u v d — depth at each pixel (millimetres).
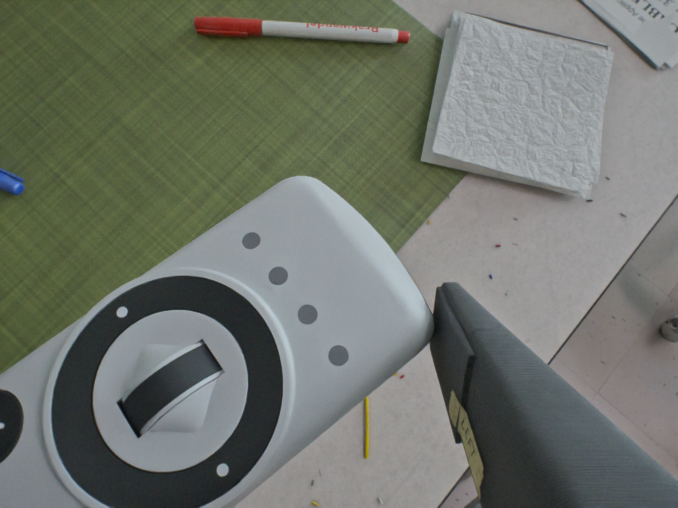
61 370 83
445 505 1008
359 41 311
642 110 313
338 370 84
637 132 309
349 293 87
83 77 303
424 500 259
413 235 290
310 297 87
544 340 279
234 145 296
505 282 286
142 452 80
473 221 293
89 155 292
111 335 85
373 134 301
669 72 319
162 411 78
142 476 78
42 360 86
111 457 79
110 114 298
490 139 290
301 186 96
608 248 292
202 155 294
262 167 294
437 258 287
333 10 319
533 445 55
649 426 1056
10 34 307
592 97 297
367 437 263
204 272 88
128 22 312
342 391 84
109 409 82
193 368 81
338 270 89
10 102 297
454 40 313
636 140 308
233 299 86
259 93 304
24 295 273
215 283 87
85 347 85
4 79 301
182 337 86
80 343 85
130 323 86
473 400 74
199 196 289
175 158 293
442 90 305
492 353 72
